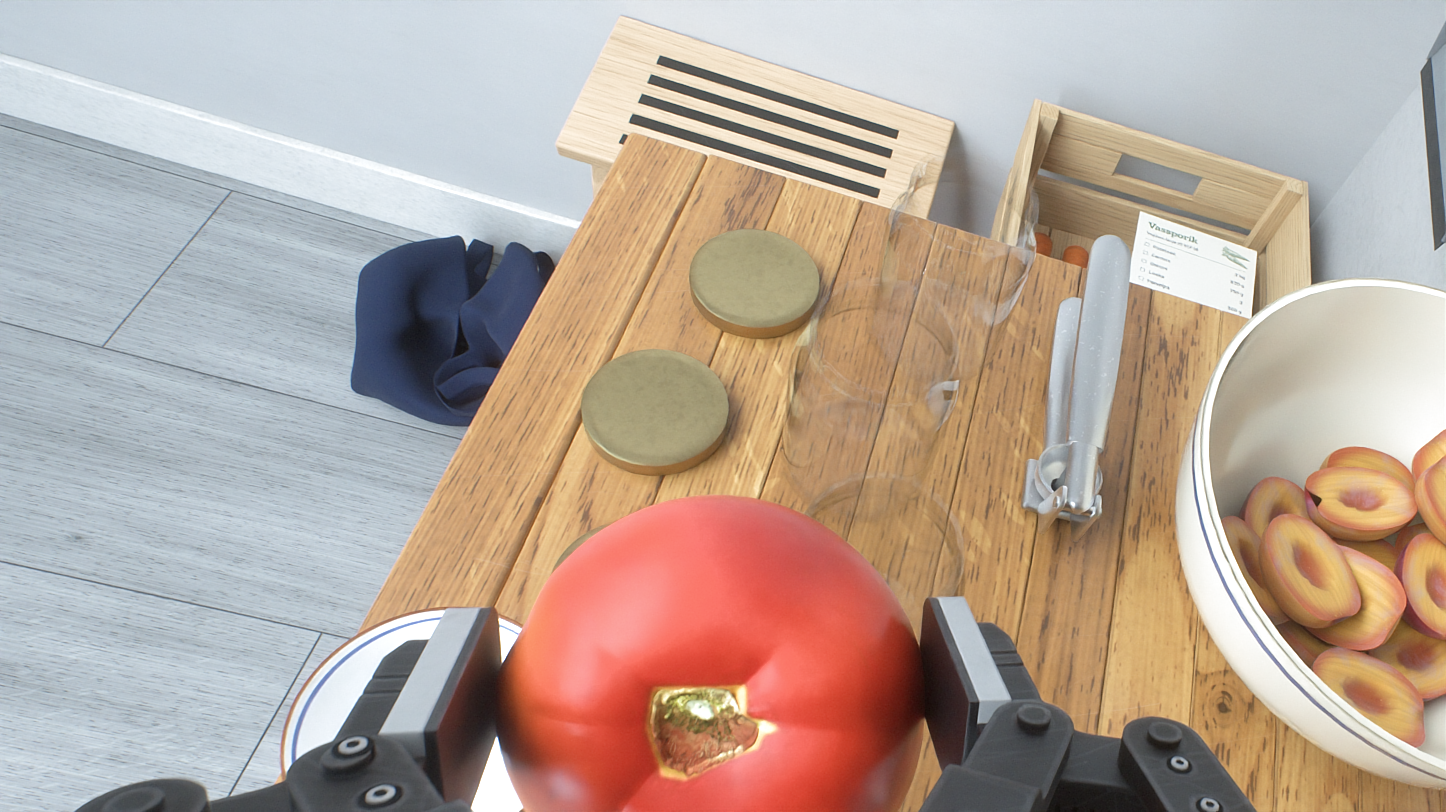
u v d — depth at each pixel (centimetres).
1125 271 50.9
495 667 16.0
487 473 43.3
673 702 15.2
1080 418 47.0
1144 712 46.0
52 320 130.4
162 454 126.0
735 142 109.7
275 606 121.1
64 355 128.7
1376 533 48.3
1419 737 42.9
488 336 138.8
